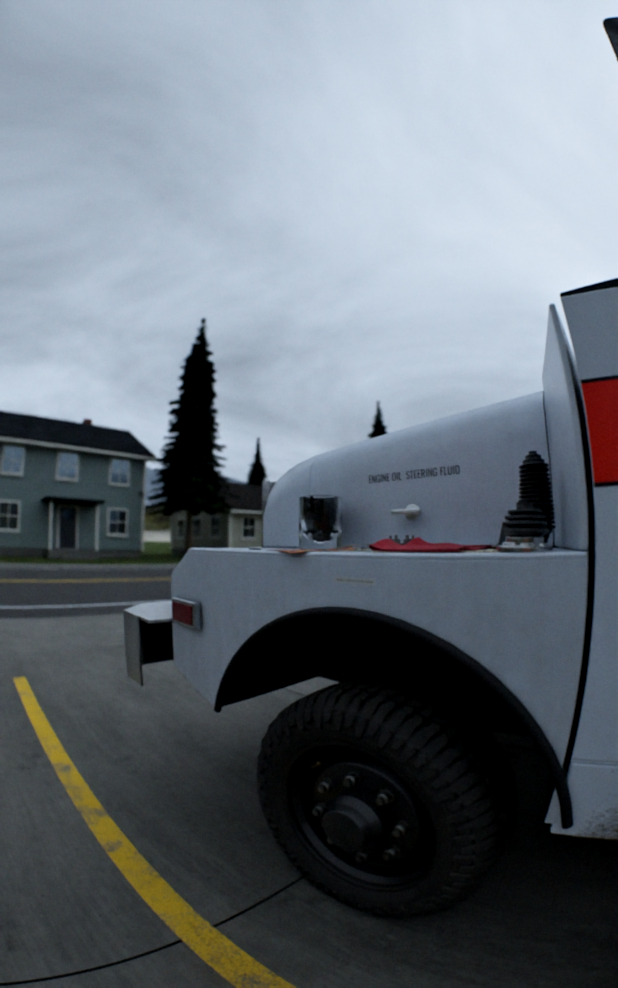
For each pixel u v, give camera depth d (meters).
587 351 0.506
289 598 0.909
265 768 0.922
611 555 0.477
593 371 0.501
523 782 1.239
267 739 0.928
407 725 0.706
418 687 0.856
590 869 0.617
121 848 0.867
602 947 0.292
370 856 0.741
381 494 1.158
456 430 1.017
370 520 1.178
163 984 0.353
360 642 1.383
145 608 1.437
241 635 1.018
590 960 0.269
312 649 1.305
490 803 0.582
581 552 0.513
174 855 0.891
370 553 0.776
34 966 0.257
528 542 0.597
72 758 1.372
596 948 0.300
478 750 0.671
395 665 1.356
